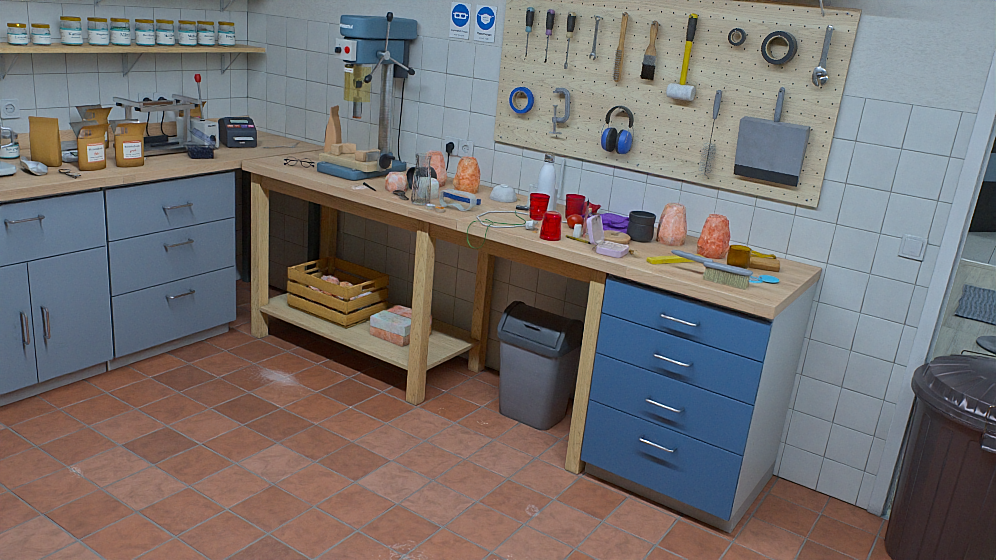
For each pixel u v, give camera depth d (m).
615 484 3.257
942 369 2.780
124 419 3.375
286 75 4.497
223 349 4.075
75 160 3.595
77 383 3.617
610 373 3.087
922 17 2.784
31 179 3.269
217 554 2.656
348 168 3.808
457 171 3.734
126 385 3.645
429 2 3.875
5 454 3.065
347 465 3.209
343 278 4.352
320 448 3.305
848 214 3.052
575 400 3.226
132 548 2.645
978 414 2.608
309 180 3.718
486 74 3.788
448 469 3.253
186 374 3.790
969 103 2.763
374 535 2.821
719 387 2.856
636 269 2.910
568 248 3.066
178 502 2.891
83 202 3.381
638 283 3.164
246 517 2.848
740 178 3.225
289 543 2.740
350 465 3.211
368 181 3.777
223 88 4.556
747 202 3.250
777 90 3.076
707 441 2.926
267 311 4.149
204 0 4.319
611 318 3.033
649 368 2.991
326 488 3.052
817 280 3.125
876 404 3.146
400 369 4.048
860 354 3.139
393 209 3.478
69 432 3.244
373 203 3.533
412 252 4.274
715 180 3.282
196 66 4.381
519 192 3.830
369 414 3.602
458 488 3.133
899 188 2.938
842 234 3.079
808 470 3.352
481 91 3.824
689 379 2.912
